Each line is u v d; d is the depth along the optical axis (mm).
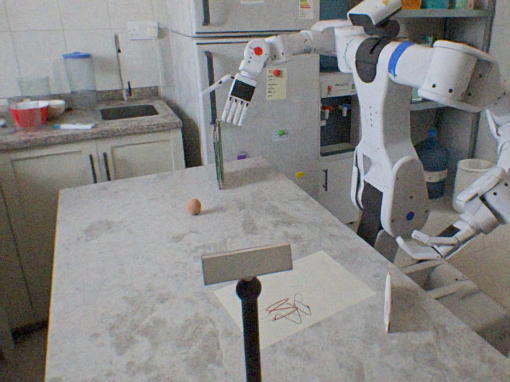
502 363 764
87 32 1999
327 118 2400
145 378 726
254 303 449
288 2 1817
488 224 848
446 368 752
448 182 3294
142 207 1328
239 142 1900
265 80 1872
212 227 1214
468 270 2232
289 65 1906
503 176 849
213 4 1672
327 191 2494
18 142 1500
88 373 734
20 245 1619
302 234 1182
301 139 2051
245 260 427
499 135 1110
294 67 1921
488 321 1346
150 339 810
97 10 1992
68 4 1931
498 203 849
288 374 736
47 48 1942
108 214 1283
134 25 2078
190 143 2081
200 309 890
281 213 1299
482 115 2908
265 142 1963
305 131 2049
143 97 2175
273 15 1802
